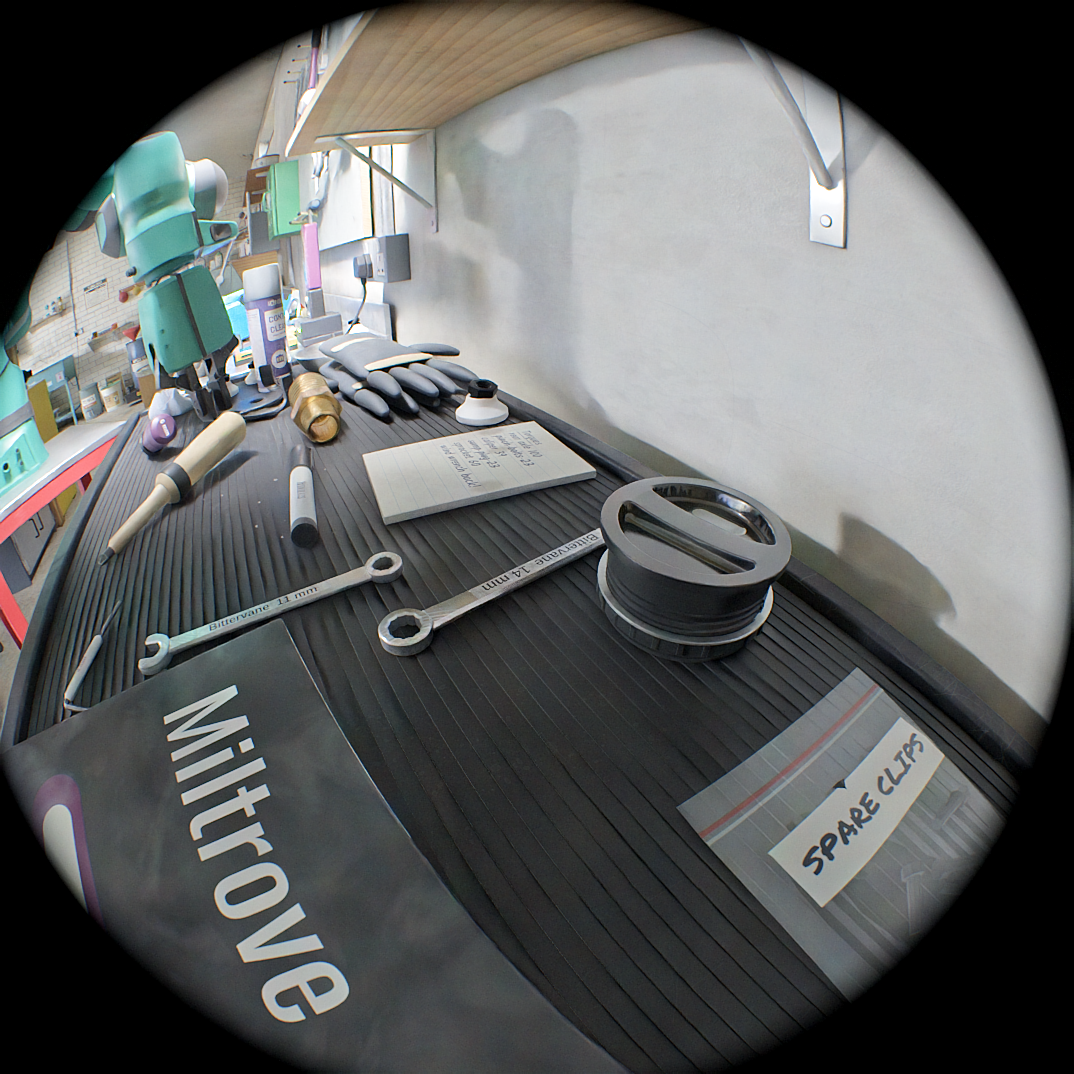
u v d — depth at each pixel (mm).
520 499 330
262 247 2214
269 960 66
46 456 672
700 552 208
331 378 557
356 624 236
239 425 393
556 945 116
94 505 364
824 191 183
